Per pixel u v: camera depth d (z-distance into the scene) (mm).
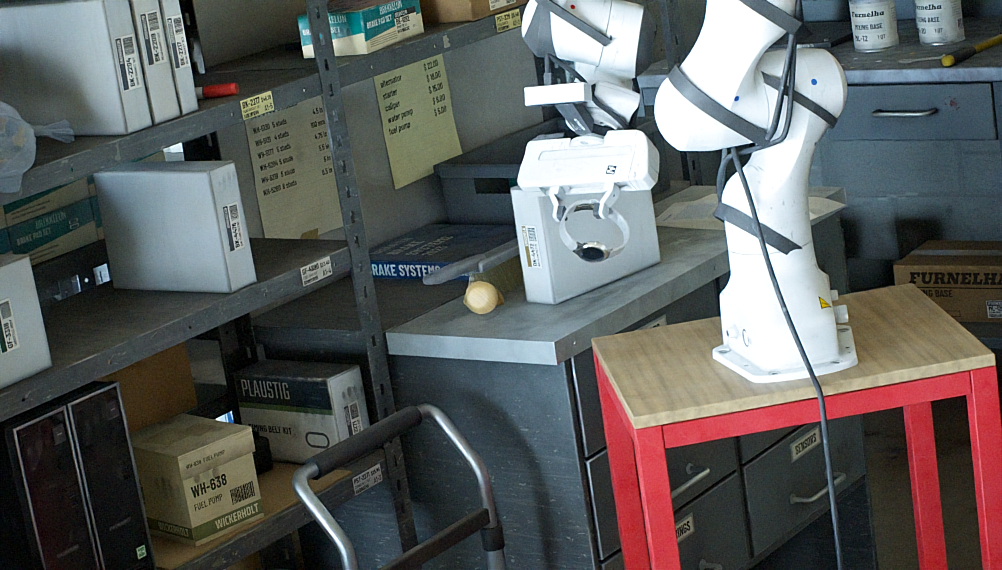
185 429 3191
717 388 2822
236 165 3532
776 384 2800
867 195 5945
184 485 3087
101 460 2929
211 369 6825
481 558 3419
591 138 3092
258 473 3370
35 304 2851
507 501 3352
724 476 3555
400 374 3410
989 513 2830
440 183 3931
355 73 3289
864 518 3960
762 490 3647
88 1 2923
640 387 2877
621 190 3081
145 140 2965
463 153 3930
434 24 3543
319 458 3036
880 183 5908
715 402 2769
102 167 2907
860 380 2774
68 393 2931
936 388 2786
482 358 3250
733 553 3583
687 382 2866
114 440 2946
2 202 2778
